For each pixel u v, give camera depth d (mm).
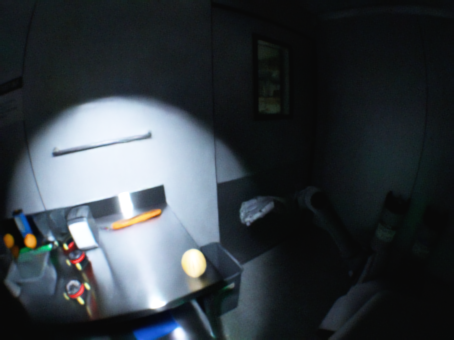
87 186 751
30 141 529
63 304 300
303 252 1644
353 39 1210
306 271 1408
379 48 1038
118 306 367
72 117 640
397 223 990
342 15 1167
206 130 1044
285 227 1829
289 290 1240
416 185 1021
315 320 929
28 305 217
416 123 954
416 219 1020
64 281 385
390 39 915
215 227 1262
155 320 757
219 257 1247
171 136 942
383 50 1014
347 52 1312
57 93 564
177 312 833
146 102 825
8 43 281
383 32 940
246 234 1513
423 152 939
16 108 439
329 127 1706
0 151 416
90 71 629
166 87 857
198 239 1208
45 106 543
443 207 782
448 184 743
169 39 786
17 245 433
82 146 647
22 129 488
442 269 684
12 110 425
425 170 937
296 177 1695
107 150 776
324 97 1616
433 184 875
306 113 1558
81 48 565
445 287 580
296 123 1510
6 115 406
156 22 718
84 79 624
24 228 483
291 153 1565
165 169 968
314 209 502
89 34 561
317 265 1453
